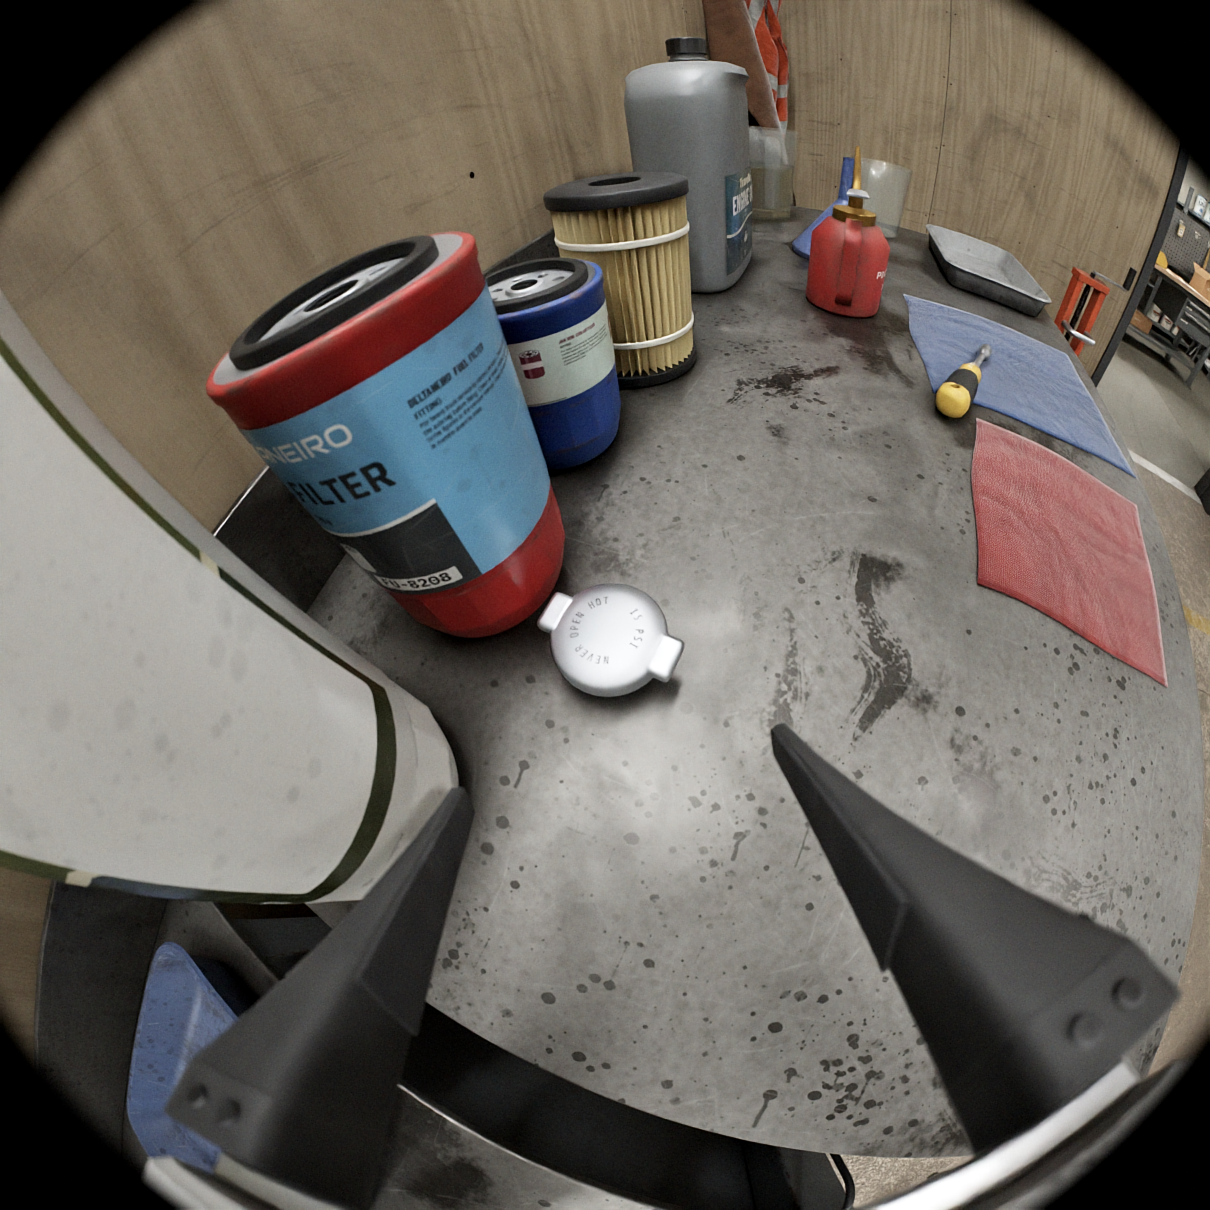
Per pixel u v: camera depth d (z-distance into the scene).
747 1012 0.150
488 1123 0.201
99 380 0.126
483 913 0.188
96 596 0.050
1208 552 0.978
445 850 0.097
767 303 0.432
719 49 0.507
